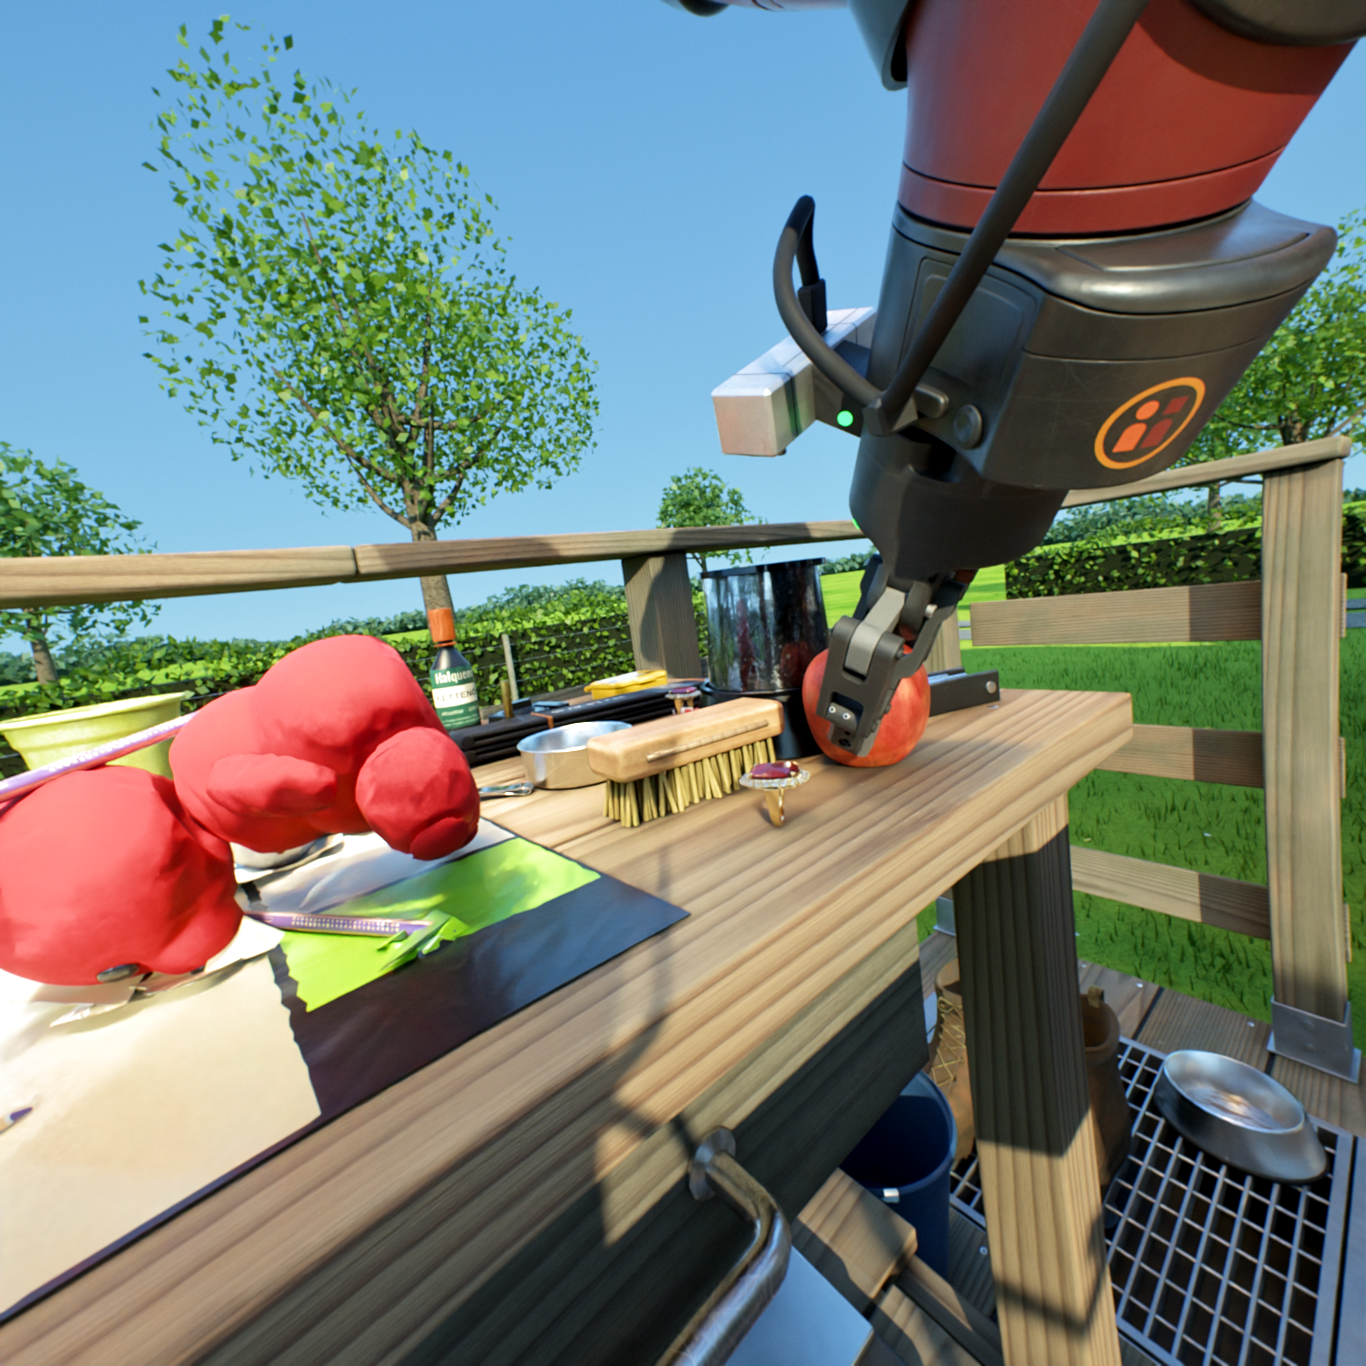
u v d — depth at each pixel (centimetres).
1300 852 99.9
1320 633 93.6
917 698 31.5
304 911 25.3
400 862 29.3
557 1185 14.7
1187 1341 73.1
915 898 24.9
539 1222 14.4
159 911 19.6
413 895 25.4
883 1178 91.1
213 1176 13.3
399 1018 17.5
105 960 19.2
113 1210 13.0
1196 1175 89.1
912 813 27.2
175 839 20.3
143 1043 18.2
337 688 20.9
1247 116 13.1
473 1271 13.4
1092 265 13.8
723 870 24.2
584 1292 18.8
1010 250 14.9
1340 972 100.0
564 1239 18.3
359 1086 15.1
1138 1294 87.5
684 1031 17.1
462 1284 13.3
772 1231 18.9
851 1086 27.5
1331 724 94.7
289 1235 11.9
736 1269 18.1
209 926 21.2
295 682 21.0
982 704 44.8
